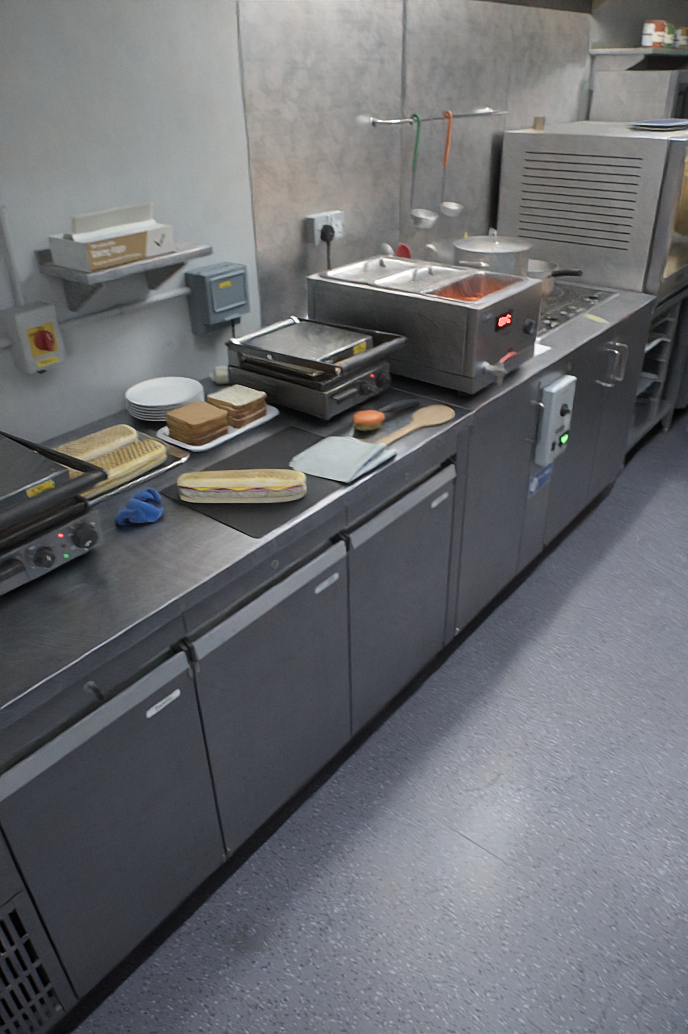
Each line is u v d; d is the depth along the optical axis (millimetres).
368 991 1526
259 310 2256
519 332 2028
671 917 1642
